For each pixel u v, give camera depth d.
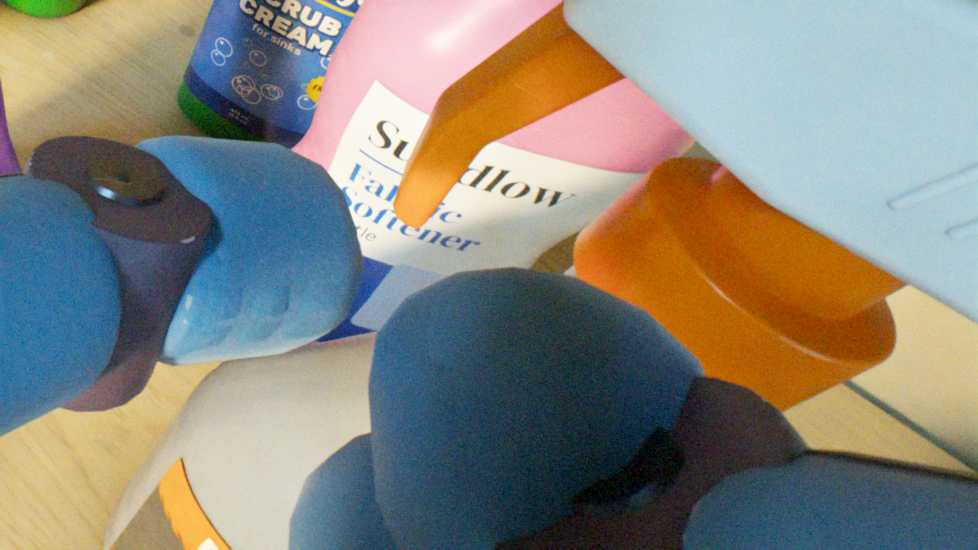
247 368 0.188
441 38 0.215
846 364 0.094
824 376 0.096
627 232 0.110
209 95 0.393
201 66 0.390
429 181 0.119
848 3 0.077
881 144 0.082
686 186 0.110
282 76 0.362
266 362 0.184
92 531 0.259
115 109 0.409
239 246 0.062
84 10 0.464
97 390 0.058
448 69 0.216
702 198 0.106
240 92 0.380
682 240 0.102
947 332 0.368
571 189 0.233
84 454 0.277
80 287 0.050
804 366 0.095
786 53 0.082
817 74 0.082
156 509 0.201
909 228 0.085
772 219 0.096
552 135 0.219
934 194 0.082
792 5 0.080
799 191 0.089
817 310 0.096
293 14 0.341
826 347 0.094
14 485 0.264
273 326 0.065
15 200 0.052
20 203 0.052
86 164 0.062
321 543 0.051
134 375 0.059
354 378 0.158
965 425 0.380
